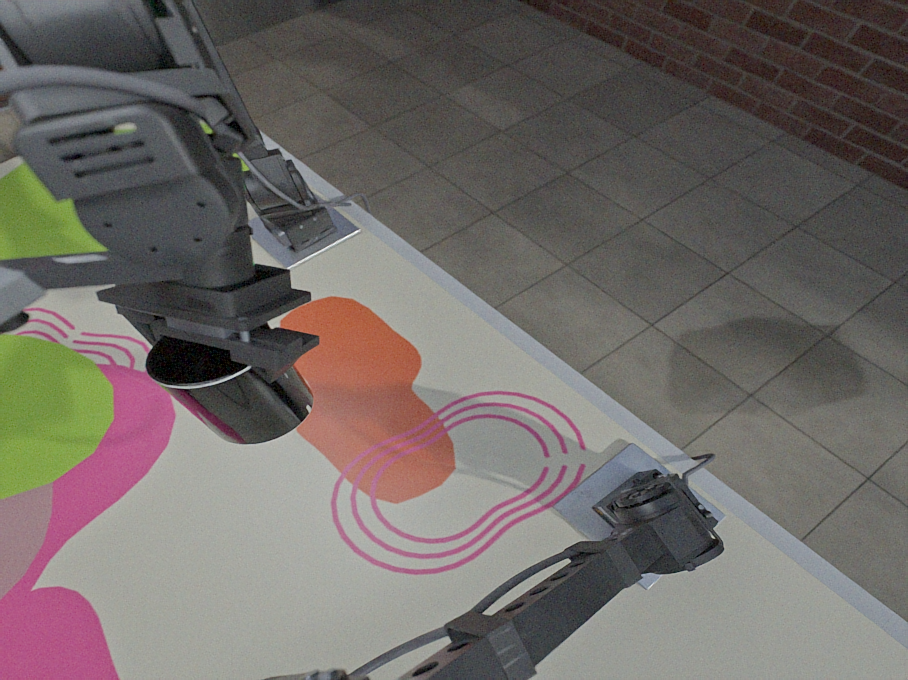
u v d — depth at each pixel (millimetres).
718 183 1917
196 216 204
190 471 666
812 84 1848
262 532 627
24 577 608
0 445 690
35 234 876
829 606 573
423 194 1925
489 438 679
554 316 1645
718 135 2047
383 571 602
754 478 1378
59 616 587
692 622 569
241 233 276
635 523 454
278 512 638
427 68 2310
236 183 261
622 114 2123
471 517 630
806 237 1780
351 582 597
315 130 2119
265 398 327
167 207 199
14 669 562
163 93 194
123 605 591
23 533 633
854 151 1905
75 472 669
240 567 608
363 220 878
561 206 1879
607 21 2280
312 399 388
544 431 682
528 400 704
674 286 1692
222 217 207
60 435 695
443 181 1956
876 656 549
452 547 613
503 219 1854
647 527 432
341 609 583
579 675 547
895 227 1793
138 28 203
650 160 1986
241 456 675
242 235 277
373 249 842
